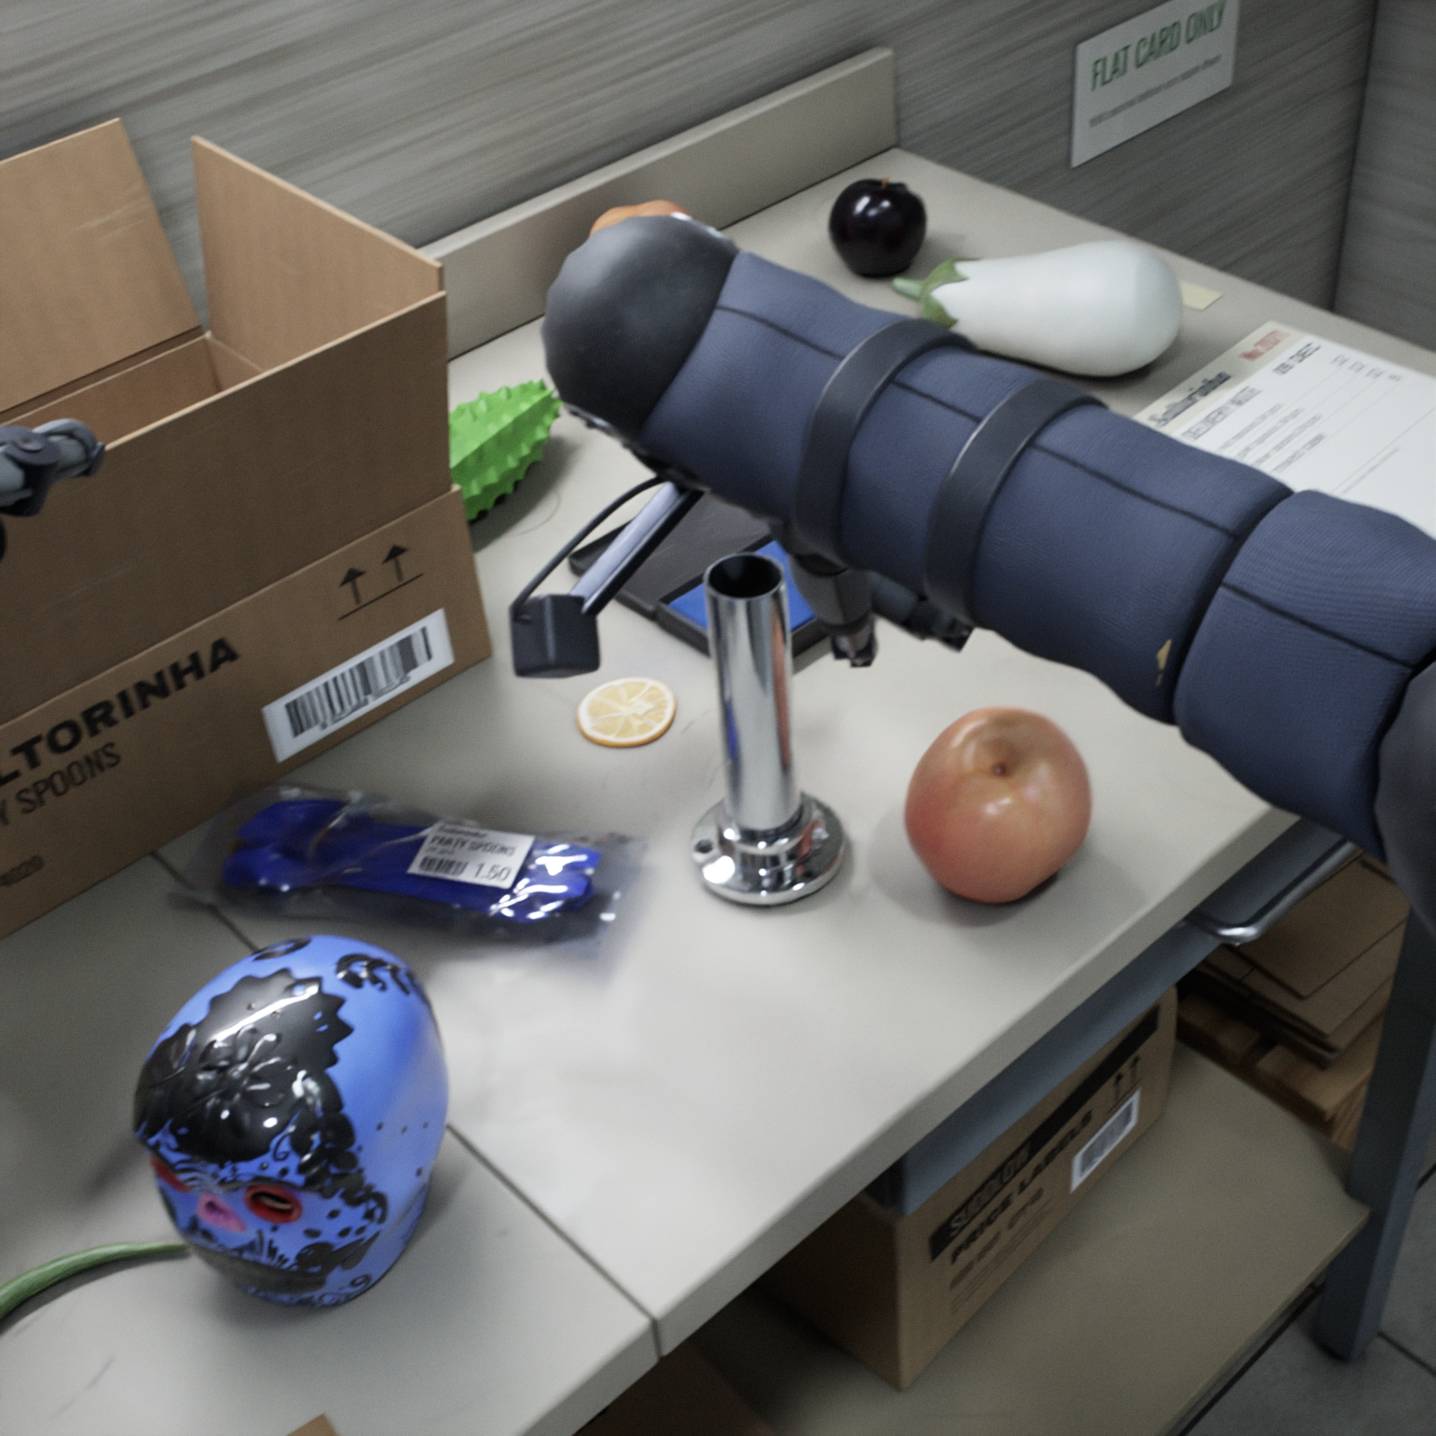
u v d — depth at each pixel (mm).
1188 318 1195
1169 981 989
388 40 1092
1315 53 1759
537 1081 777
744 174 1304
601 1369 683
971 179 1352
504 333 1223
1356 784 481
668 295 580
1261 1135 1574
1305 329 1178
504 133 1177
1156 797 880
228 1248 672
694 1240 717
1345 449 1075
